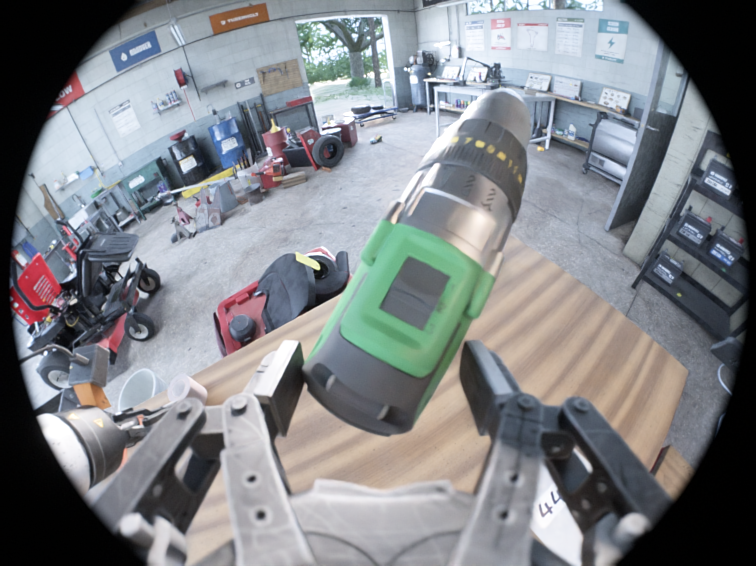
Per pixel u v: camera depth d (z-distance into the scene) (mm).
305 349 433
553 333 384
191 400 64
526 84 3407
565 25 2244
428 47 4711
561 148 3365
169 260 2361
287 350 99
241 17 2865
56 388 1041
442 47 4423
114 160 3023
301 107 4665
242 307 1214
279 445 315
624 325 359
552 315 409
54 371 1006
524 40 2957
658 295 1246
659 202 1146
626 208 1666
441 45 4402
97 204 3169
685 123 754
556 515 196
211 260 2193
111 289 1592
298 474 284
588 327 376
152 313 1785
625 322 362
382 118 5459
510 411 64
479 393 85
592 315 390
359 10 3732
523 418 60
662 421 224
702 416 643
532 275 482
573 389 310
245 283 1882
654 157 1336
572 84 2736
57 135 2037
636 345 325
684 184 928
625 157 2009
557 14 2213
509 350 380
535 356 363
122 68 2237
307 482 276
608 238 1734
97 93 2187
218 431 60
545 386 325
